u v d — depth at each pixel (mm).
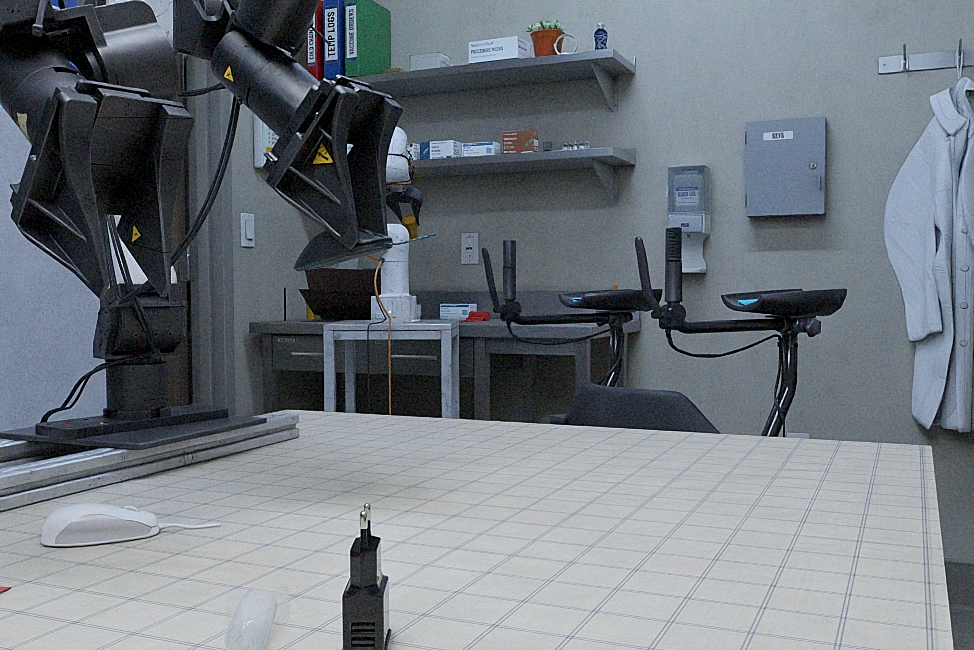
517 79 3354
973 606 2917
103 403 1795
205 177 3212
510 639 502
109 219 961
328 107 738
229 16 793
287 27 769
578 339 1836
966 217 2736
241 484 902
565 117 3390
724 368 3198
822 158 2981
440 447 1103
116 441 931
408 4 3625
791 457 1026
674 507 798
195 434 985
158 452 959
